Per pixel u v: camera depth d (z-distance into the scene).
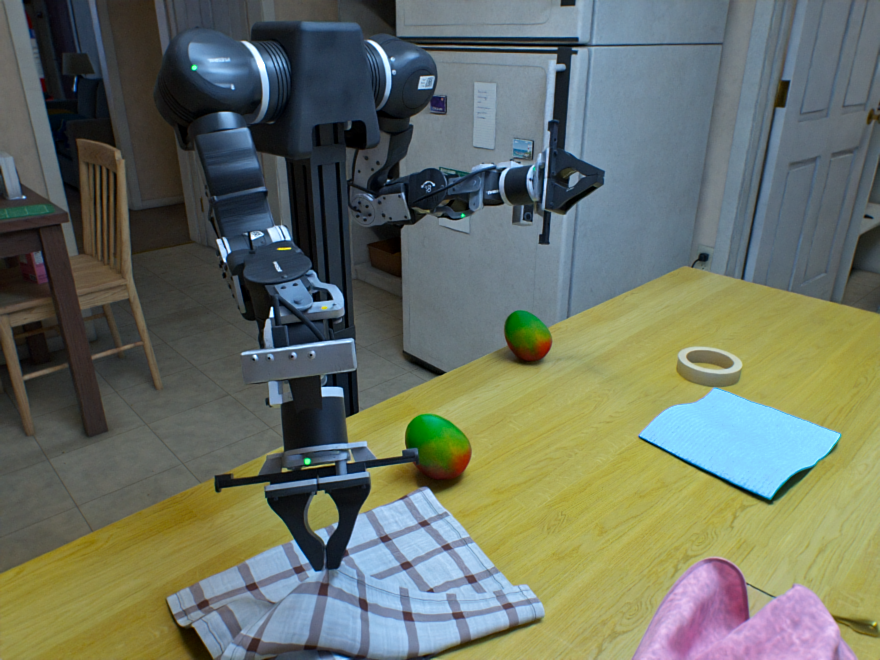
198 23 3.511
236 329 3.017
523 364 1.102
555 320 2.038
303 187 0.933
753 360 1.116
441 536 0.716
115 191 5.261
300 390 0.563
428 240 2.389
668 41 1.991
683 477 0.821
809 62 2.266
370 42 0.937
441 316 2.448
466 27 1.993
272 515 0.756
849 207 2.924
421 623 0.599
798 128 2.365
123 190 2.209
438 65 2.122
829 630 0.543
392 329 3.017
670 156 2.191
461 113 2.102
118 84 4.723
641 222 2.191
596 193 1.972
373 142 0.934
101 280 2.275
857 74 2.563
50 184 2.617
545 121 1.793
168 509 0.766
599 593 0.651
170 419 2.311
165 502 0.777
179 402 2.418
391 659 0.570
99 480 1.995
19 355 2.722
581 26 1.713
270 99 0.819
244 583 0.657
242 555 0.698
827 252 2.931
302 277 0.633
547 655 0.586
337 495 0.567
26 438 2.203
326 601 0.552
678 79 2.088
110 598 0.645
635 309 1.323
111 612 0.629
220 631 0.567
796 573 0.675
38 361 2.686
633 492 0.794
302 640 0.535
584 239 2.000
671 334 1.213
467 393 1.013
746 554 0.700
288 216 3.370
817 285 2.961
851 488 0.802
